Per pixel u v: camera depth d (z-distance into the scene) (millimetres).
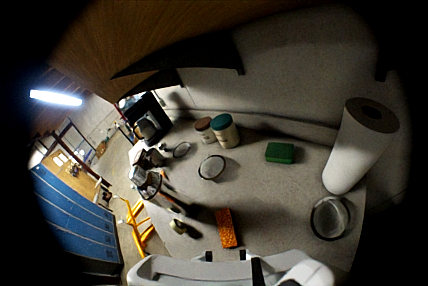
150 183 239
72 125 6934
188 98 752
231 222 280
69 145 6850
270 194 311
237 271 75
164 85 598
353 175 143
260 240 225
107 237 962
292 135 415
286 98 353
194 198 397
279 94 361
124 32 57
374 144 87
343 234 123
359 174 132
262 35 244
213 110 660
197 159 544
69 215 607
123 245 1047
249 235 246
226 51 314
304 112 339
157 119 830
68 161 1442
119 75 147
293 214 239
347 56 136
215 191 391
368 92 141
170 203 274
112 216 1493
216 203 355
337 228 147
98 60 64
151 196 236
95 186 1966
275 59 280
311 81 254
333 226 160
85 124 8297
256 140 490
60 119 1205
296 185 293
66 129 6284
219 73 455
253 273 64
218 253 230
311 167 306
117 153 4438
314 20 132
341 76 179
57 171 960
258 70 345
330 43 147
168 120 899
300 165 331
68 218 563
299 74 265
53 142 5053
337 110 244
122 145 4920
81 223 713
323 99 260
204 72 499
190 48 234
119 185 2355
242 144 505
